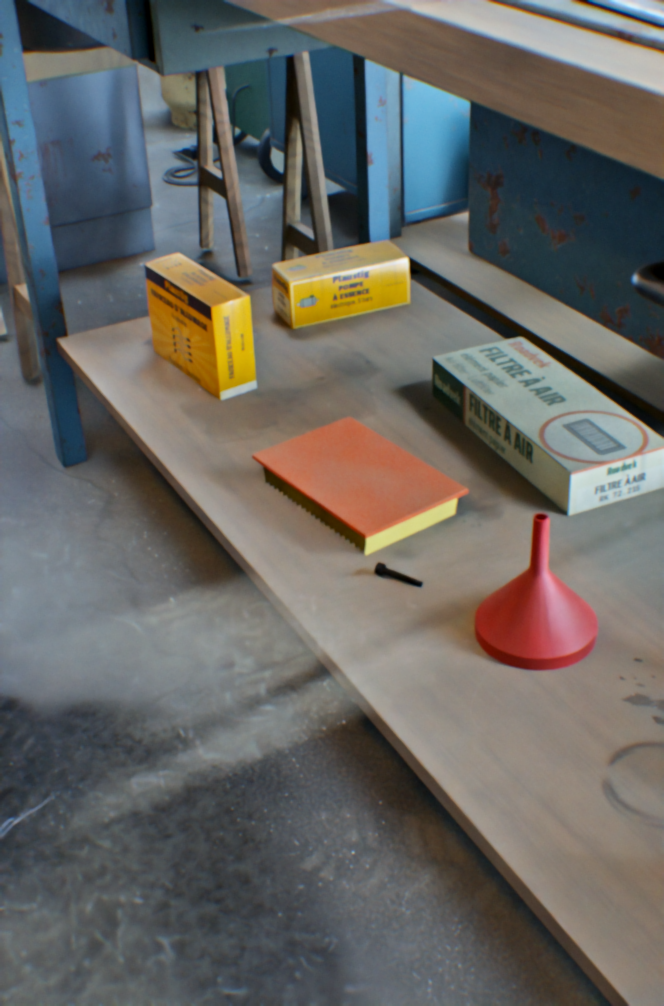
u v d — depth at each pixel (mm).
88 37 1958
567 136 659
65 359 1984
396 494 1515
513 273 815
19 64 1795
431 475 1547
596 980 1008
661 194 673
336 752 1530
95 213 2794
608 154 634
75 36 1951
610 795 1152
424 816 1439
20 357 2331
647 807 1138
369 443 1617
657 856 1091
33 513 1999
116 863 1400
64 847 1422
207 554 1887
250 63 3240
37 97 2627
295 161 2348
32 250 1922
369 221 2180
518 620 1302
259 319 2033
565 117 656
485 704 1259
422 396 1797
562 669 1298
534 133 755
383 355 1909
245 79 3293
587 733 1220
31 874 1391
